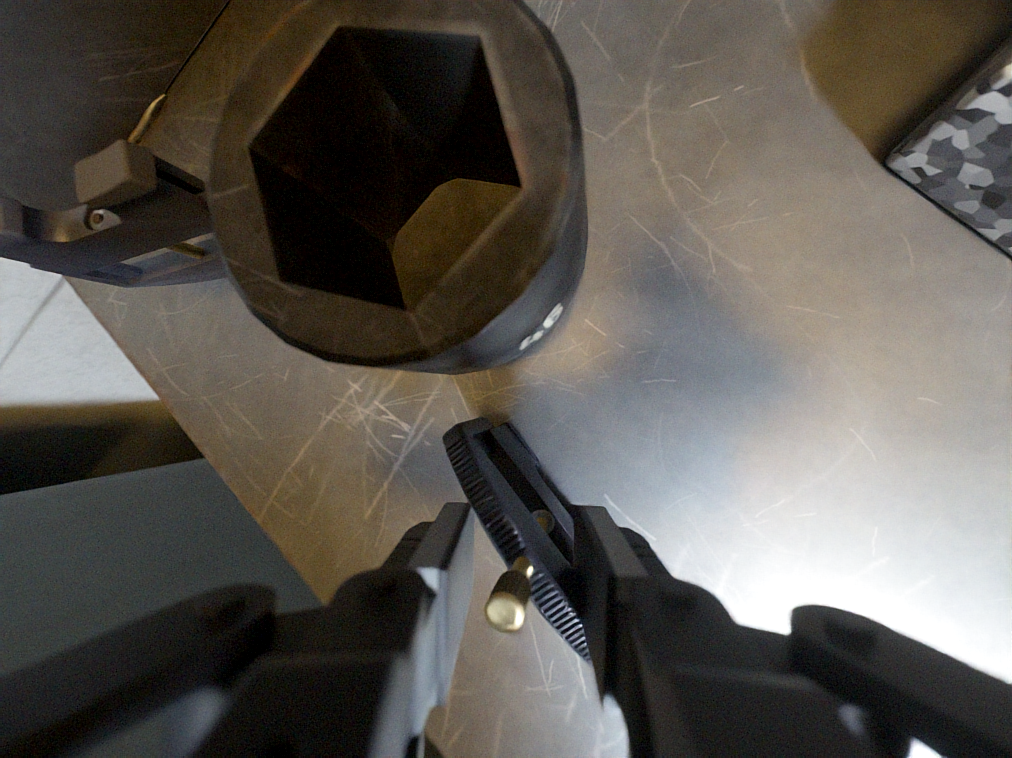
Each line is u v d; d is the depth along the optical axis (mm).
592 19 142
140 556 259
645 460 136
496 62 65
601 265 140
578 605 87
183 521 297
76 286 192
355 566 159
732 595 130
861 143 124
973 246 117
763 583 128
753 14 131
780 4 129
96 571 237
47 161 170
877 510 121
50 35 147
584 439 140
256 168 76
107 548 250
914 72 121
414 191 118
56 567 225
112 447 375
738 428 130
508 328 75
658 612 51
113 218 105
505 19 65
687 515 133
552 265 67
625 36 139
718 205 132
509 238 64
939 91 119
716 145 132
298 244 82
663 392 135
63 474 357
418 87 84
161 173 97
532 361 145
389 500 156
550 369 143
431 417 153
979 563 116
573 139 62
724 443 131
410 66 78
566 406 142
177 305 179
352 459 159
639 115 138
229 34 175
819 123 126
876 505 121
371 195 107
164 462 446
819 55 126
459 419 150
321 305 72
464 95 83
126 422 366
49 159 170
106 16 153
